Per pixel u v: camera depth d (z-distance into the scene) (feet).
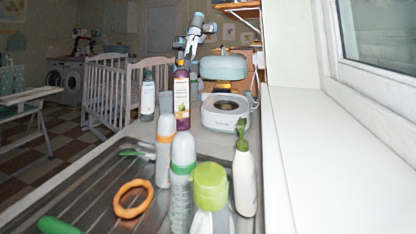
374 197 0.651
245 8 2.880
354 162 0.829
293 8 2.135
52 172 5.352
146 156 1.821
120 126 5.771
